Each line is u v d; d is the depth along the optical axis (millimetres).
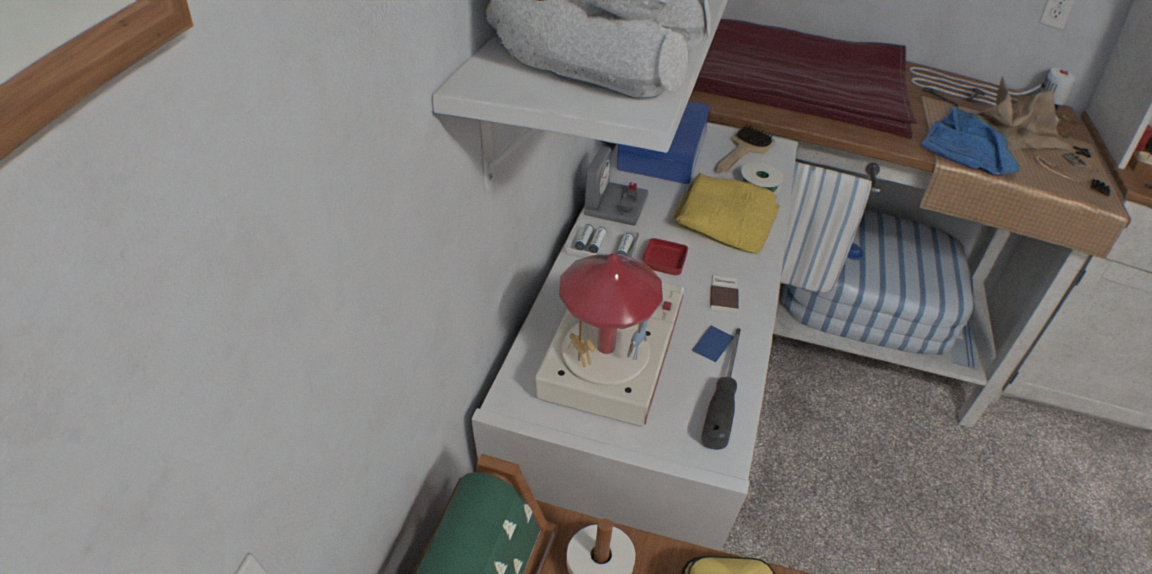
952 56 1586
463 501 651
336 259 476
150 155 288
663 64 499
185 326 340
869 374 1920
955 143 1294
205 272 347
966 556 1507
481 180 709
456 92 551
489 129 685
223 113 328
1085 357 1600
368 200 499
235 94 333
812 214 1378
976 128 1285
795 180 1348
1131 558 1460
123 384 303
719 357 880
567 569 729
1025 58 1510
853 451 1735
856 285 1657
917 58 1627
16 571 249
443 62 555
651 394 784
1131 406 1645
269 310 412
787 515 1608
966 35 1534
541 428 803
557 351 825
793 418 1812
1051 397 1724
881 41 1633
